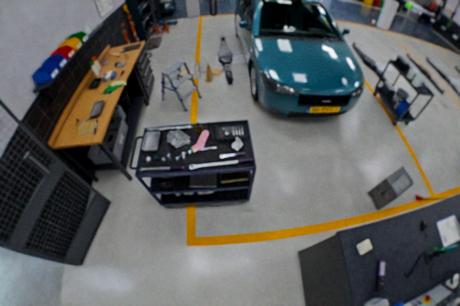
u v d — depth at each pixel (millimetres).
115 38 3151
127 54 2712
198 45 4535
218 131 1783
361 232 1116
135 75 2796
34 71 1442
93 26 2200
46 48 1561
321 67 2448
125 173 2362
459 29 5916
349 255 1043
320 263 1376
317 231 2071
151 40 4885
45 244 1465
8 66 1105
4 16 919
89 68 2447
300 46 2613
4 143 1133
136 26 3881
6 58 1065
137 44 2919
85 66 2344
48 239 1523
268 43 2660
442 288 749
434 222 1064
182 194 2185
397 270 933
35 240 1348
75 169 2154
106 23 2767
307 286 1602
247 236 2092
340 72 2430
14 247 1025
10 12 970
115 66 2528
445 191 2146
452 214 1067
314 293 1434
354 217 2120
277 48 2601
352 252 1051
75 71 2132
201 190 1842
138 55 2739
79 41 1853
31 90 1433
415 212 1137
